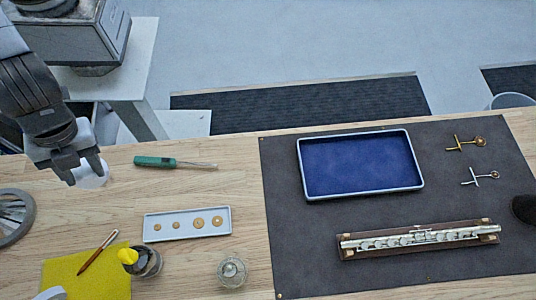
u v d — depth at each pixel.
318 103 1.899
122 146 0.888
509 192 0.825
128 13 1.046
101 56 0.964
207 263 0.756
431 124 0.912
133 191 0.832
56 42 0.914
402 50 2.080
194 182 0.843
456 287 0.732
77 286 0.734
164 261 0.758
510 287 0.733
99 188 0.836
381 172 0.845
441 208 0.807
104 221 0.799
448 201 0.815
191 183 0.842
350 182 0.833
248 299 0.723
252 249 0.770
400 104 1.895
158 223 0.793
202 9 2.244
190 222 0.794
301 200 0.817
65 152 0.510
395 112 1.872
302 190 0.829
